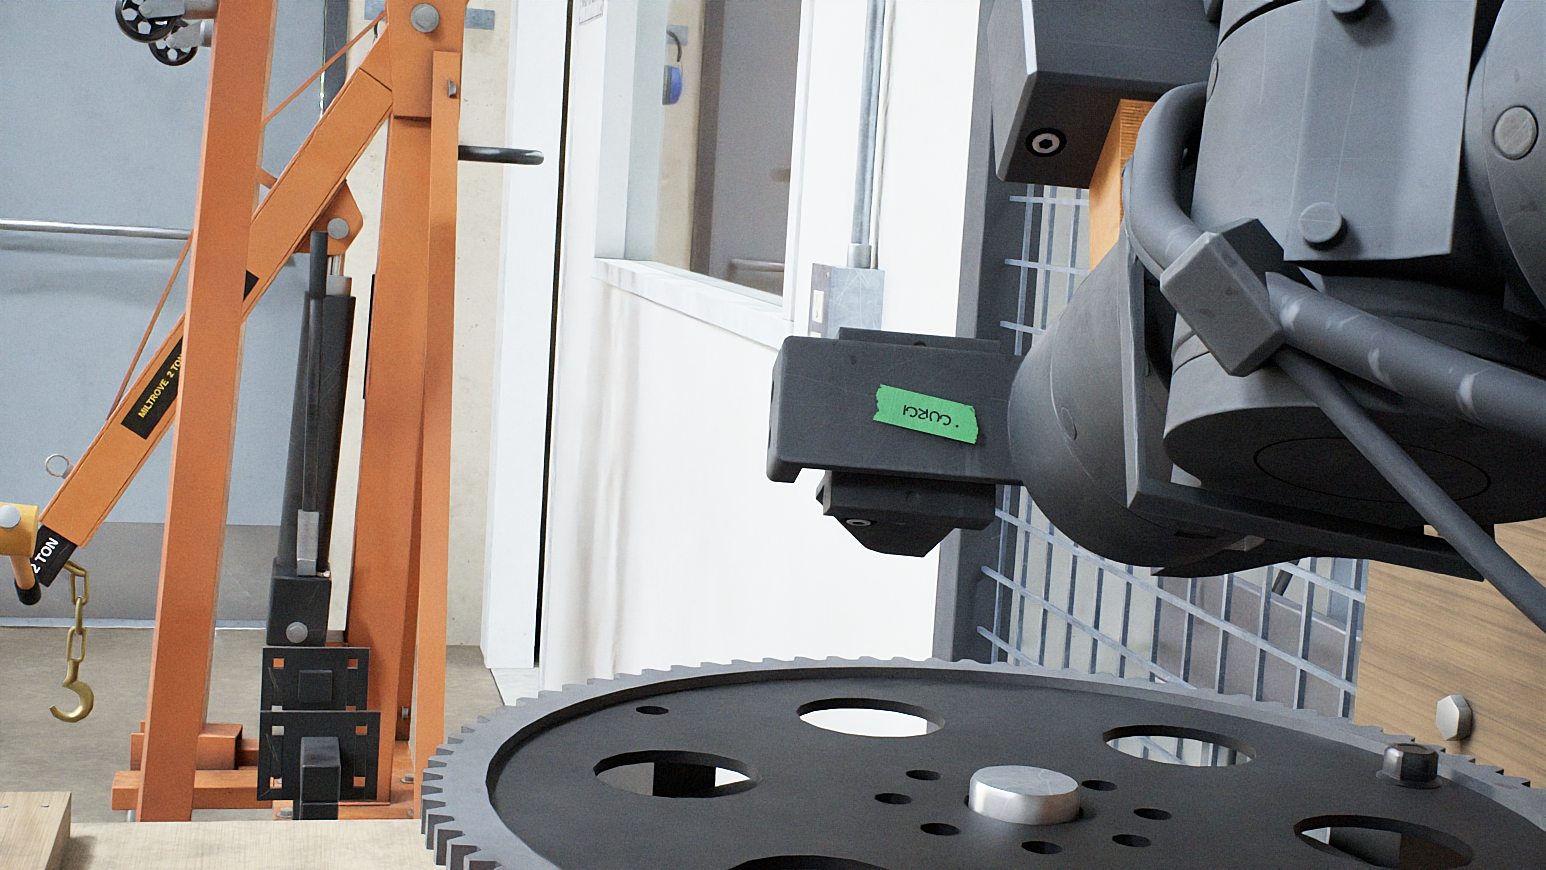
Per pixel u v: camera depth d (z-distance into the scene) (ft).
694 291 9.067
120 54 16.913
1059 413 1.239
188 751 9.509
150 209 17.114
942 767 2.164
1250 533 1.007
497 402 16.854
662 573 9.669
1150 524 1.247
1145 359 1.077
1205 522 1.004
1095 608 4.812
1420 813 2.111
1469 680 2.617
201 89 17.090
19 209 16.882
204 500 9.390
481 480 17.576
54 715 10.578
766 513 7.683
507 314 16.634
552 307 17.532
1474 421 0.813
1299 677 3.853
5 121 16.775
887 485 1.388
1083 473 1.249
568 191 13.221
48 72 16.804
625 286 10.874
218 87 9.184
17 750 13.852
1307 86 0.897
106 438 10.359
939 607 5.666
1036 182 1.405
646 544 10.107
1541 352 0.876
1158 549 1.299
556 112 16.525
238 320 9.341
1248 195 0.925
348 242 10.549
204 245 9.249
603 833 1.875
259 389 17.494
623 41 11.895
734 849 1.853
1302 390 0.875
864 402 1.362
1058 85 1.331
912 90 6.082
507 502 16.822
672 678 2.421
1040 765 2.197
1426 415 0.857
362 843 5.598
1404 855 2.173
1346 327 0.837
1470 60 0.858
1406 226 0.855
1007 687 2.541
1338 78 0.891
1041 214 5.465
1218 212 0.942
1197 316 0.876
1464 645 2.630
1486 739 2.576
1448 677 2.663
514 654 16.991
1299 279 0.877
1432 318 0.867
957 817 1.992
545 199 16.590
